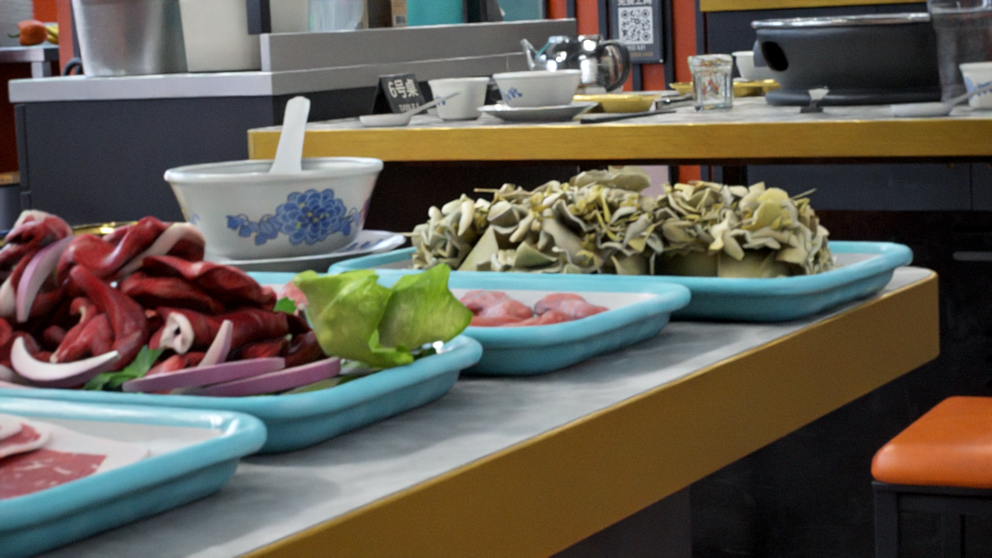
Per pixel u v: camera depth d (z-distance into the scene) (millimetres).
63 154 3098
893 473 2198
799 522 2752
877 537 2220
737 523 2792
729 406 830
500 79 2700
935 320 1053
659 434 774
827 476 2726
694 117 2645
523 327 792
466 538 653
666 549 867
